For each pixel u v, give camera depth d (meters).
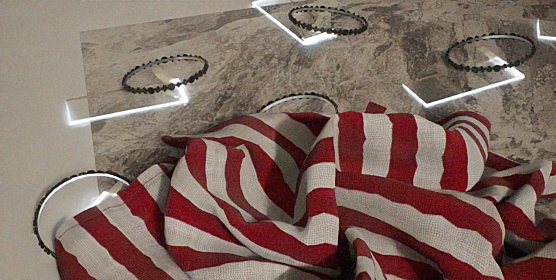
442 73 0.545
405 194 0.375
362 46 0.580
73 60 0.581
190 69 0.563
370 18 0.614
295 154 0.457
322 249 0.369
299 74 0.552
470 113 0.483
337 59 0.566
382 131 0.400
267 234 0.379
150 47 0.591
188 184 0.399
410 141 0.406
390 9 0.624
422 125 0.402
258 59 0.571
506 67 0.523
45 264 0.414
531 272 0.357
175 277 0.384
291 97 0.513
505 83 0.533
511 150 0.474
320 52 0.575
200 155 0.418
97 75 0.562
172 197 0.400
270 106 0.513
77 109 0.529
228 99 0.530
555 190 0.424
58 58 0.584
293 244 0.371
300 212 0.403
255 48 0.583
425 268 0.394
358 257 0.347
